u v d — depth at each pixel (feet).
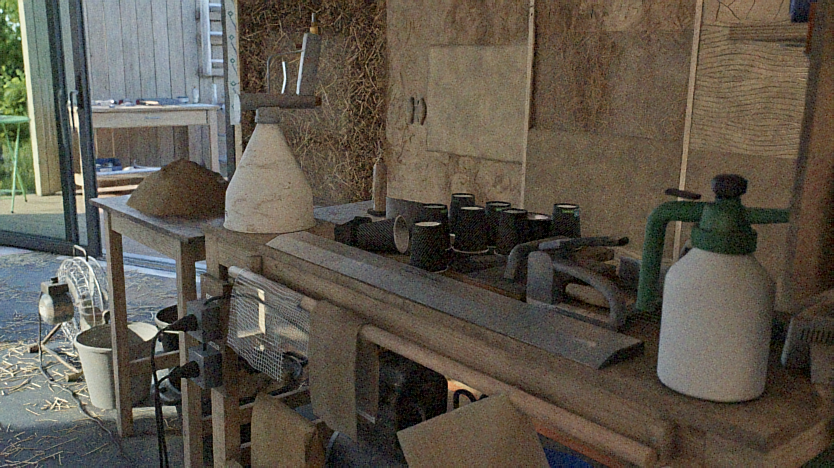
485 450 3.594
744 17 7.846
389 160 12.600
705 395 3.133
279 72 13.307
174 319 10.433
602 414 3.463
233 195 6.042
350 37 12.605
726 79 8.070
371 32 12.602
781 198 7.777
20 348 11.196
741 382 3.106
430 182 11.915
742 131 7.989
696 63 8.280
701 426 3.063
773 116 7.733
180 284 6.868
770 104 7.746
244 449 6.880
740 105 7.976
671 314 3.201
